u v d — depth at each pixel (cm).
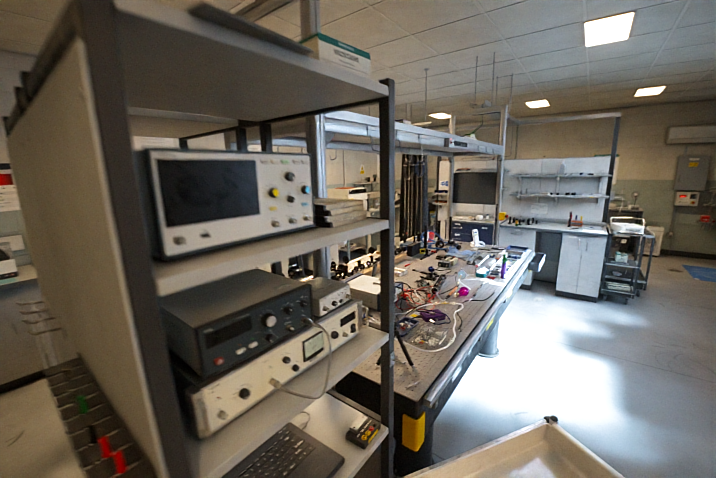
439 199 527.4
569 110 603.6
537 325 325.2
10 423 203.0
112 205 32.5
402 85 412.1
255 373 58.1
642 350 273.0
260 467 77.2
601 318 335.0
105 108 30.9
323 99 74.0
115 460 44.1
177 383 56.2
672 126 519.3
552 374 246.4
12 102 256.1
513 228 411.2
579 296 384.3
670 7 207.7
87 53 29.3
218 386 52.1
